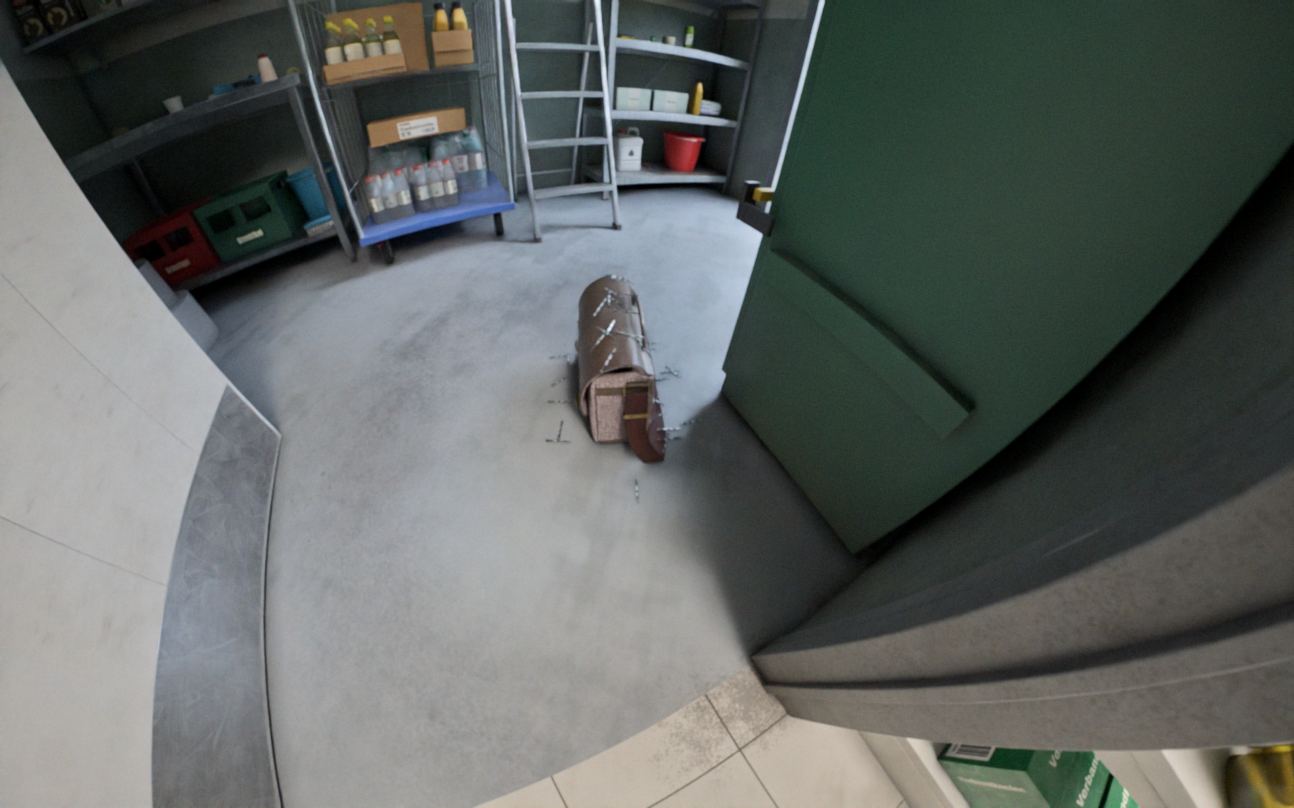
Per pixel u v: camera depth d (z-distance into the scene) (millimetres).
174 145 721
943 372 417
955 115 271
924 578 338
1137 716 74
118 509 221
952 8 206
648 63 1732
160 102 571
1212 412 86
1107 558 100
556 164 2017
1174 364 150
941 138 299
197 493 382
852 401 586
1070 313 247
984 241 309
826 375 623
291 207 1139
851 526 668
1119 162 154
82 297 191
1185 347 144
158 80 512
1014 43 179
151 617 220
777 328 698
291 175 1110
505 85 1497
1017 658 146
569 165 2064
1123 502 115
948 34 226
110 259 235
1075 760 196
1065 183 206
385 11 769
